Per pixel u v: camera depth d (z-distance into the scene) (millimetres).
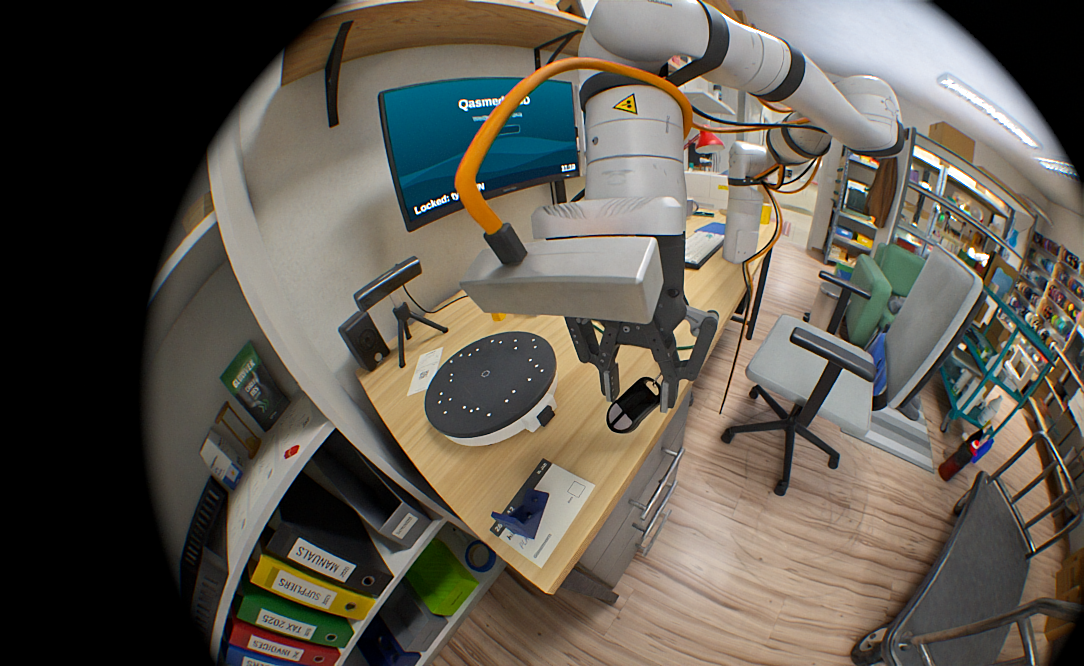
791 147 298
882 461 1023
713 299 531
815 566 775
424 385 395
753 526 915
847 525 856
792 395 746
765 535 886
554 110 469
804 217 5235
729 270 639
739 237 615
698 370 233
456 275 640
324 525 294
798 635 618
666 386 255
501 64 338
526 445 315
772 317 1845
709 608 733
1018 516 329
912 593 582
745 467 1084
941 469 892
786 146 306
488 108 339
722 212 1144
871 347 1157
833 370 562
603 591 509
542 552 232
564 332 467
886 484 941
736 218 589
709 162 1549
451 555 739
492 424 290
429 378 406
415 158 292
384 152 288
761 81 112
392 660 434
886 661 319
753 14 598
